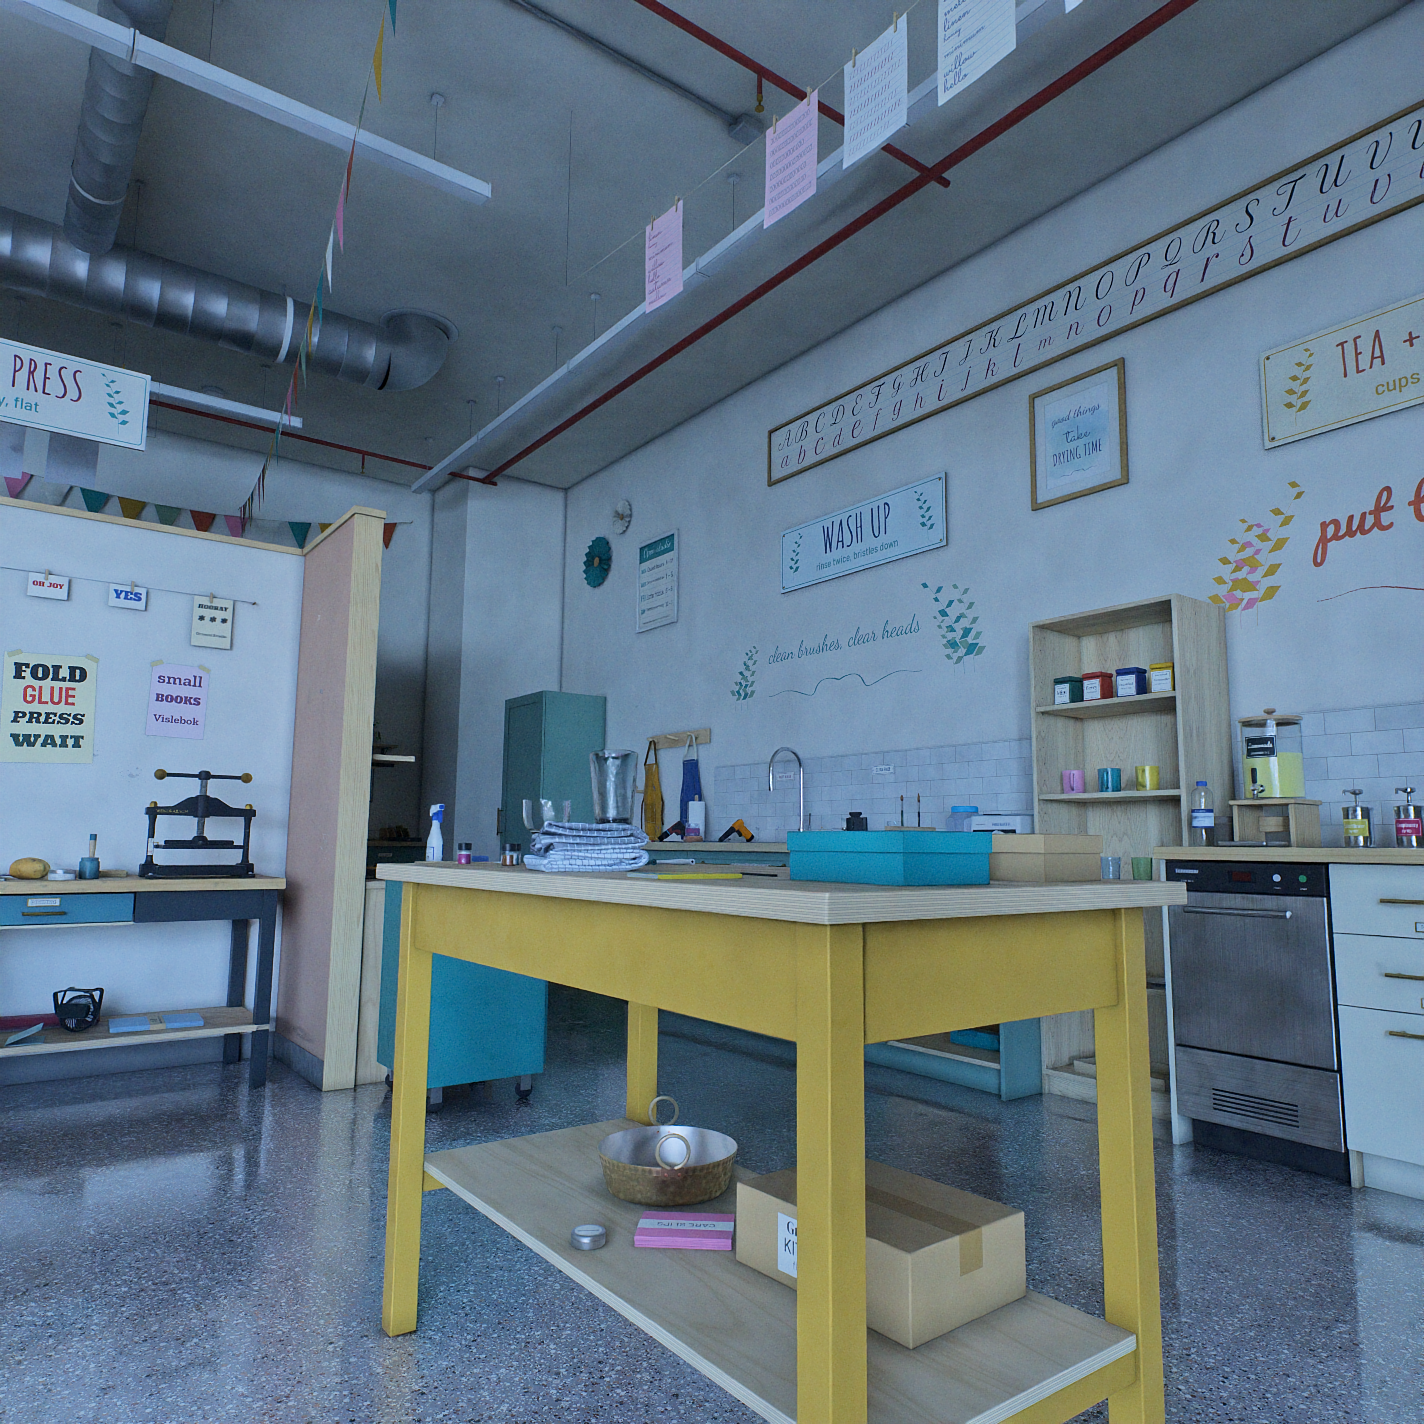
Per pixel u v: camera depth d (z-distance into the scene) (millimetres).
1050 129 3900
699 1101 3513
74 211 4140
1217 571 3666
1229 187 3749
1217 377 3726
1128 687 3616
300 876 4095
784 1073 3955
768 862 4724
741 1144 3015
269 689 4328
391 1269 1844
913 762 4765
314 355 5008
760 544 5869
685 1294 1343
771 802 5584
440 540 7810
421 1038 1907
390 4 2988
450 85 3702
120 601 3993
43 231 4298
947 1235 1272
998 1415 1081
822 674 5344
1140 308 3995
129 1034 3484
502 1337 1827
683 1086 3728
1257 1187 2675
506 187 4276
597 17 3391
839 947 1000
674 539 6577
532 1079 3815
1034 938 1210
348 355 5078
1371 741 3209
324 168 4166
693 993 1185
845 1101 986
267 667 4332
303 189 4302
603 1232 1507
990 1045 3870
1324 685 3342
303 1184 2629
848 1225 973
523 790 7009
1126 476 3973
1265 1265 2175
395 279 4985
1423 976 2544
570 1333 1845
